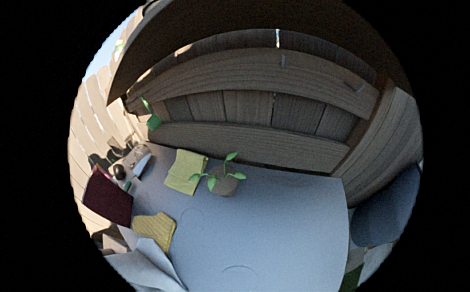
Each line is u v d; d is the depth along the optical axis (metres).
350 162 0.215
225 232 0.198
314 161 0.279
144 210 0.200
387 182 0.239
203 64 0.157
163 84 0.200
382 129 0.129
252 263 0.137
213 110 0.299
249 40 0.136
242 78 0.171
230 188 0.213
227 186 0.215
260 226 0.208
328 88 0.132
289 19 0.051
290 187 0.280
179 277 0.075
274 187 0.285
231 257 0.149
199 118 0.335
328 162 0.264
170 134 0.370
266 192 0.276
